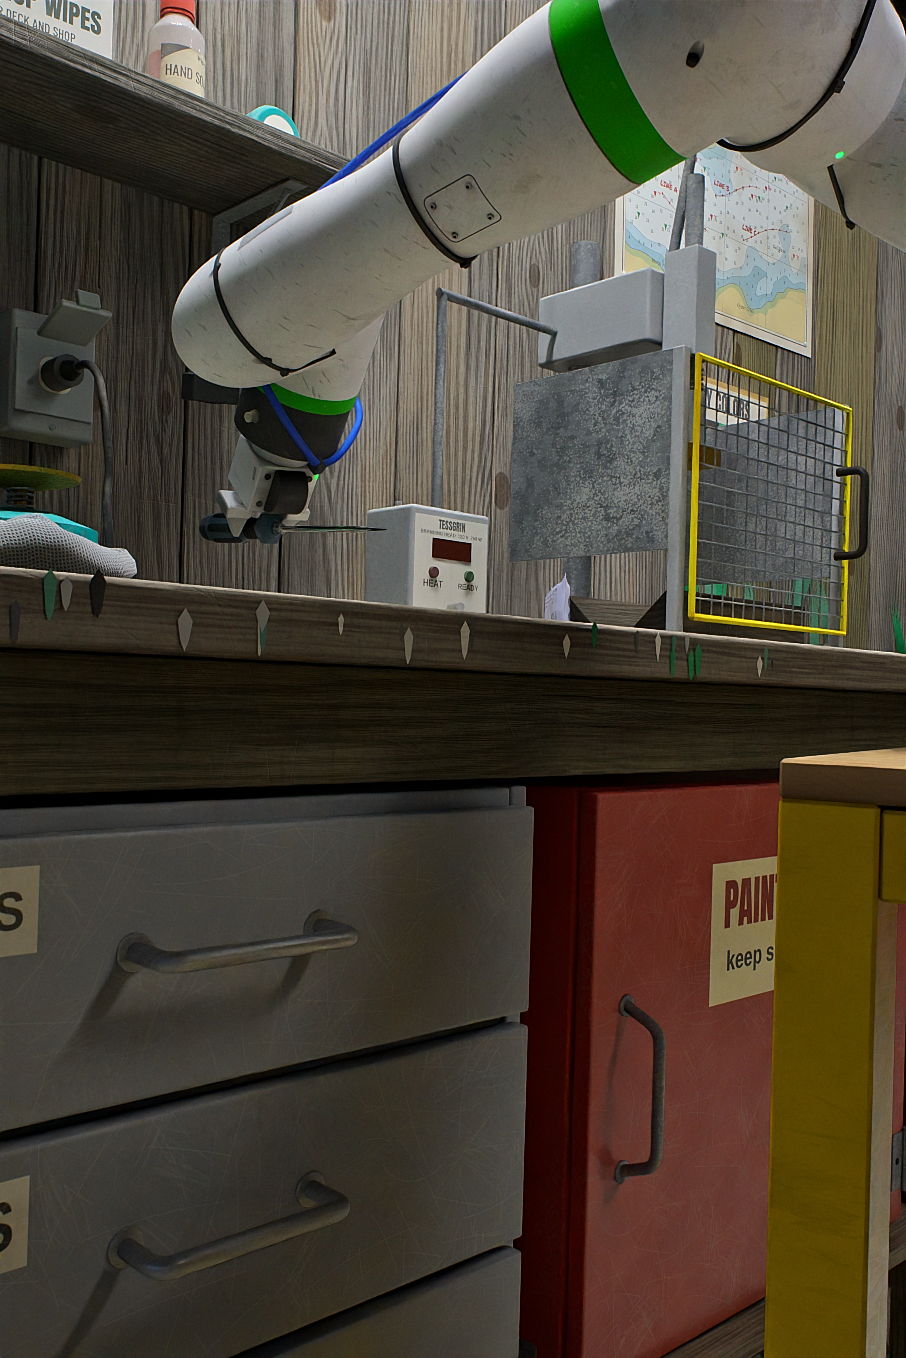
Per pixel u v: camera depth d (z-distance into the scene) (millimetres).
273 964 755
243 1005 740
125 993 686
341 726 806
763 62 694
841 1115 474
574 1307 999
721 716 1108
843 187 840
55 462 1304
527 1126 1040
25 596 601
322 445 1111
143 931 693
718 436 1613
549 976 1027
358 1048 804
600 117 731
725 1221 1133
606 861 1006
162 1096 730
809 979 482
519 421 1419
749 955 1154
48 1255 656
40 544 714
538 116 743
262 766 763
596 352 1500
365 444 1597
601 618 1406
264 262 878
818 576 1500
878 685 1201
